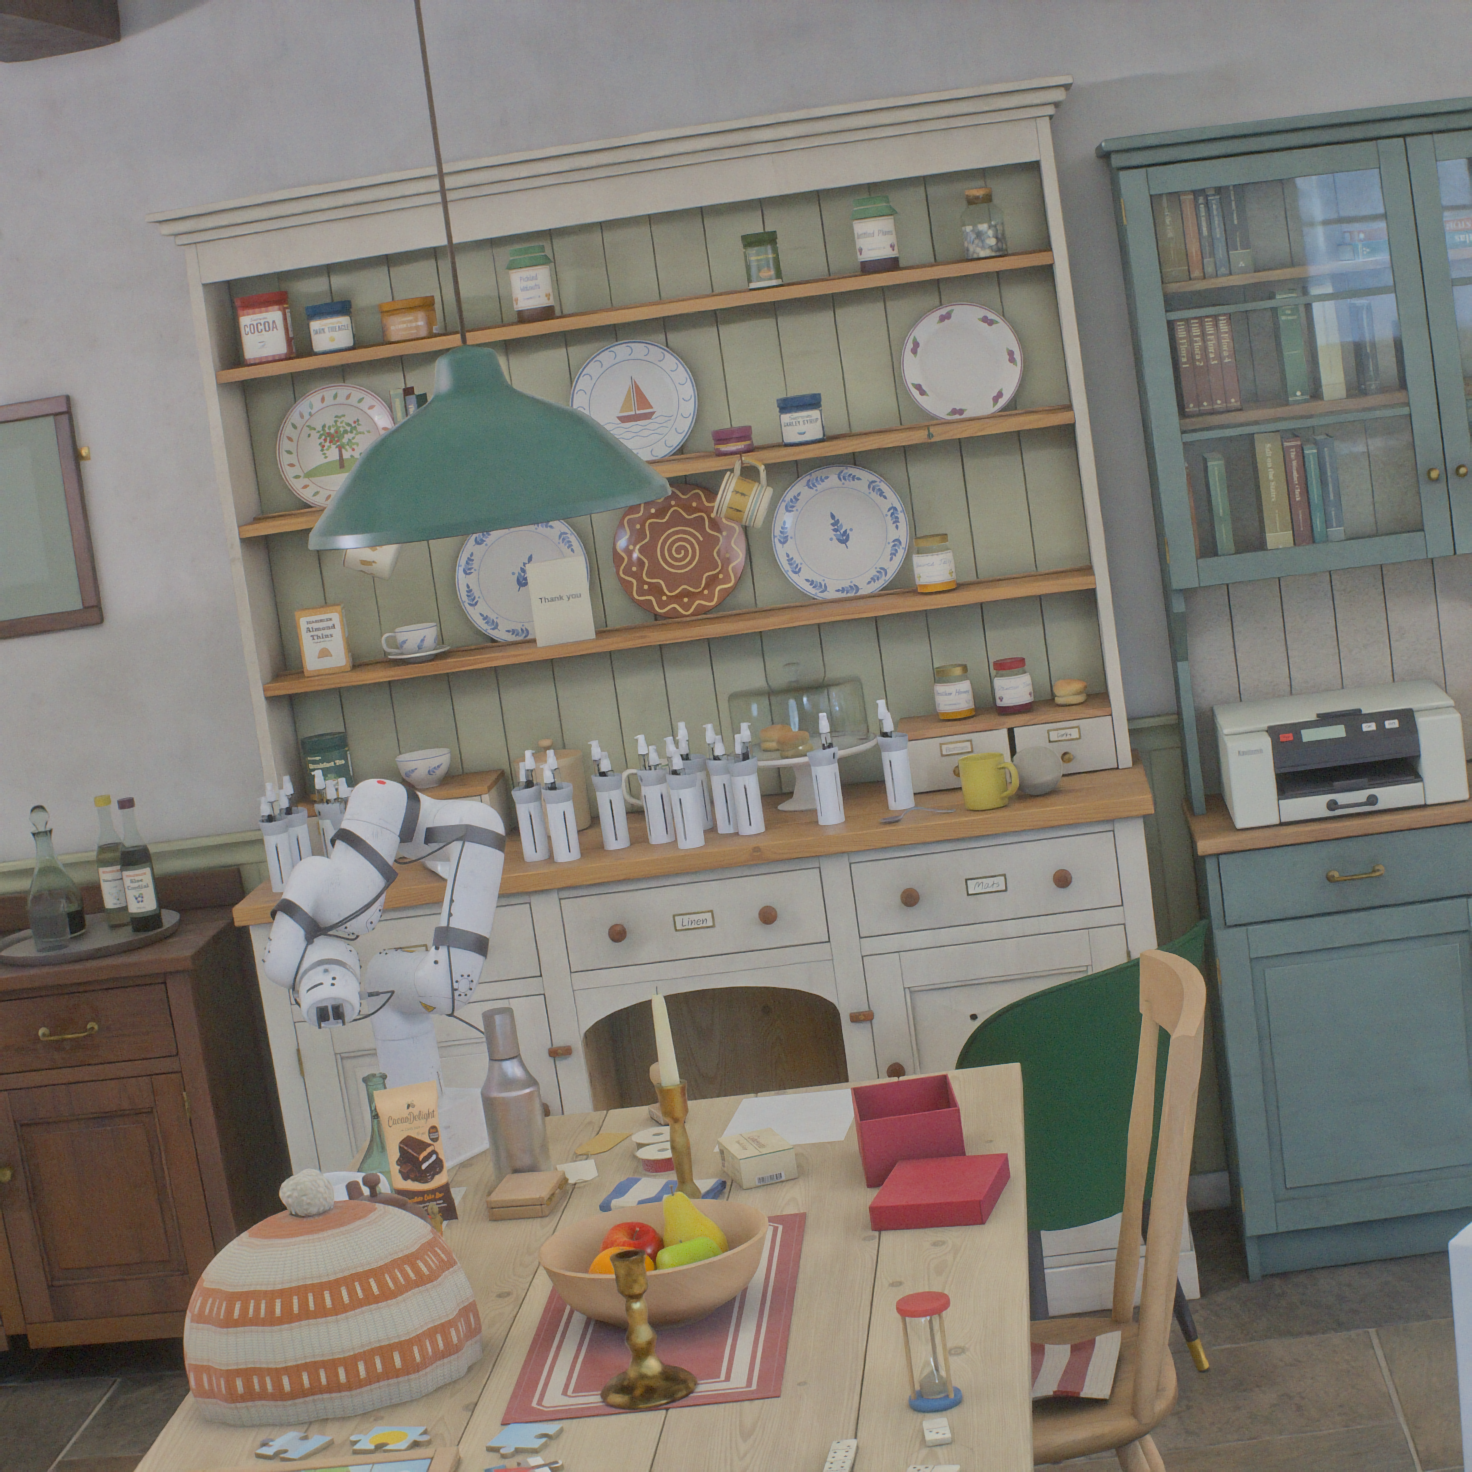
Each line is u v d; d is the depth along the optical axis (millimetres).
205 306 5290
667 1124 3928
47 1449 5168
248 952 5668
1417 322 5024
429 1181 3613
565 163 5163
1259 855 5088
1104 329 5416
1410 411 5052
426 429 2978
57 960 5300
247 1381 2986
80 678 5659
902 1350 2979
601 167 5182
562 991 5173
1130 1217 3815
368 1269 3016
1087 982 4385
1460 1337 3053
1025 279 5364
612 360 5431
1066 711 5308
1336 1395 4636
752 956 5139
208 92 5459
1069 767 5313
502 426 2962
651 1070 3943
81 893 5676
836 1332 3059
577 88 5412
